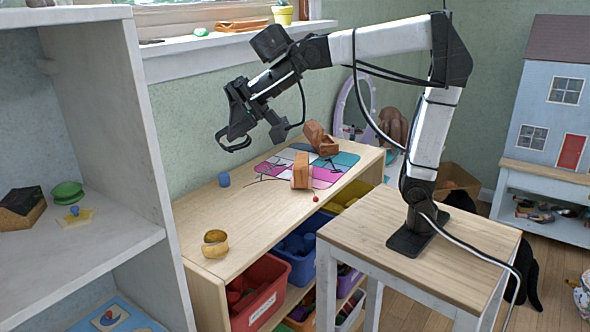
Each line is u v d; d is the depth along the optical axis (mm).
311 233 1101
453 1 2205
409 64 2284
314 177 1084
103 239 584
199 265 745
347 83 1582
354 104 1678
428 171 718
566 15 1743
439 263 717
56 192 669
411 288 693
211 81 1016
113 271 861
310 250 1092
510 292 1677
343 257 794
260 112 735
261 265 1016
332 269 857
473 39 2216
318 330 955
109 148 626
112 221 631
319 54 668
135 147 568
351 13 1552
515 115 1890
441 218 840
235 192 1012
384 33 639
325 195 990
